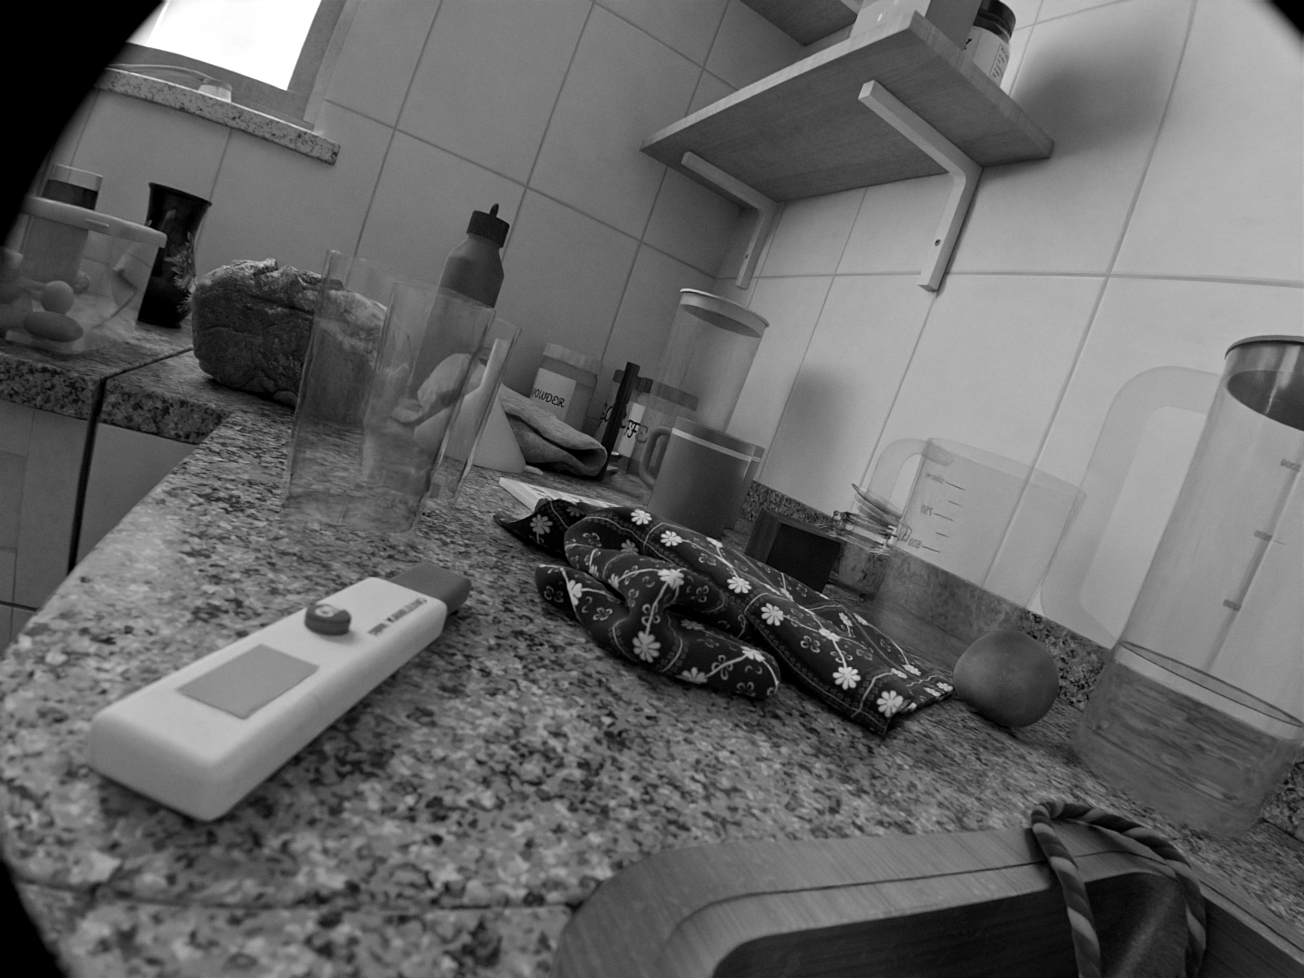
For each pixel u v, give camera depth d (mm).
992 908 190
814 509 791
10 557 397
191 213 669
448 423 565
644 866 150
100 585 171
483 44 893
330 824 127
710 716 246
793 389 907
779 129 787
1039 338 600
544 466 695
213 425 427
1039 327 602
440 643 223
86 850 95
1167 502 478
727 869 159
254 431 399
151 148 749
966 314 679
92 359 419
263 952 95
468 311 827
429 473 467
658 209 1088
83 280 686
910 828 216
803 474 850
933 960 184
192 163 780
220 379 488
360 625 183
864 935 162
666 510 620
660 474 632
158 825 108
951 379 680
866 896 168
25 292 412
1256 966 214
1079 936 188
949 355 688
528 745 184
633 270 1103
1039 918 210
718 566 327
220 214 817
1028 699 347
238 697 131
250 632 183
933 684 386
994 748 329
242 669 140
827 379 850
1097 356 548
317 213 873
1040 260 614
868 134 720
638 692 243
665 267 1126
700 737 226
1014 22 620
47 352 389
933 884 185
